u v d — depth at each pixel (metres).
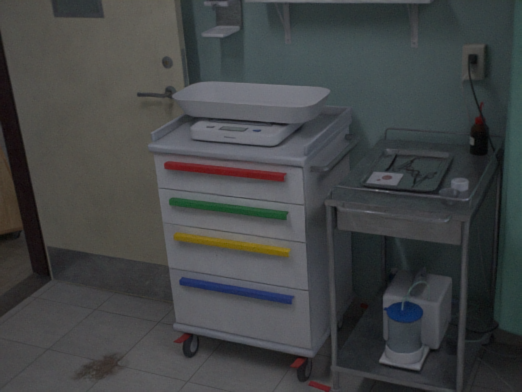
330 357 3.121
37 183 3.631
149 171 3.324
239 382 3.014
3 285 3.864
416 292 2.754
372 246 3.200
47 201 3.652
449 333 2.864
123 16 3.063
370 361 2.741
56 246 3.750
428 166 2.661
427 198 2.423
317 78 2.998
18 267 4.030
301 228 2.698
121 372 3.127
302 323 2.866
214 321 3.044
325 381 2.982
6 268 4.029
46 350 3.311
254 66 3.090
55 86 3.350
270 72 3.071
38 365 3.213
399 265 3.184
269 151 2.659
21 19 3.280
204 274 2.968
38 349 3.321
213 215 2.835
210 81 3.203
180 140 2.830
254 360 3.139
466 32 2.694
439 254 3.087
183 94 2.942
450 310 2.877
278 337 2.941
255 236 2.795
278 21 2.969
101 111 3.301
